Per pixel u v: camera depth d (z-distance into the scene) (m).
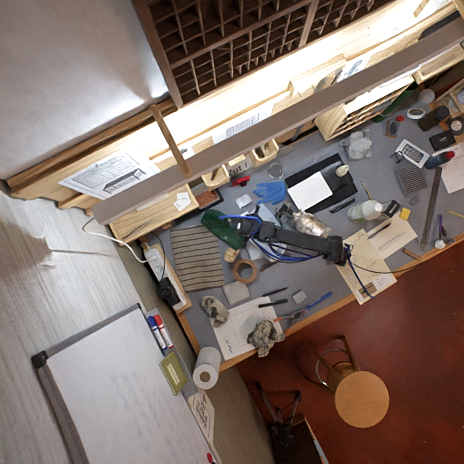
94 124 0.716
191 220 1.562
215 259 1.540
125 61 0.581
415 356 2.487
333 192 1.555
